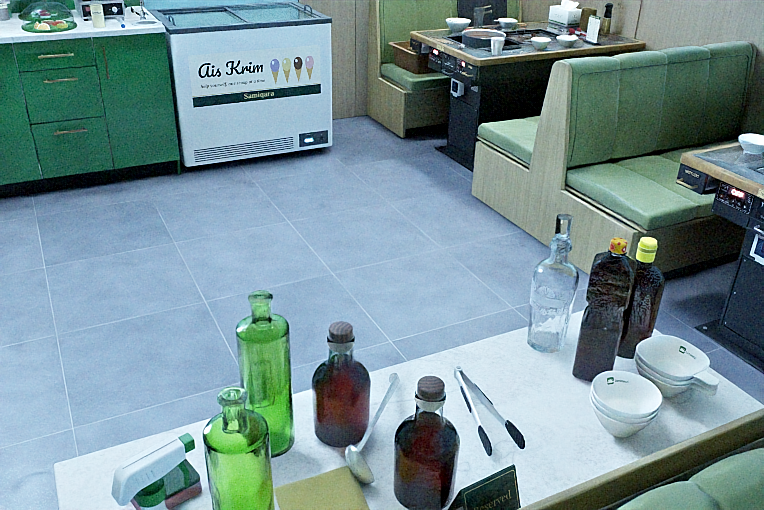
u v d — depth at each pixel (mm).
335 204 4032
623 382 1261
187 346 2831
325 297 3173
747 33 3761
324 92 4513
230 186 4217
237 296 3162
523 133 3838
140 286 3216
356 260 3473
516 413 1276
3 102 3725
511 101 4465
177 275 3308
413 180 4364
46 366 2699
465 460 1172
